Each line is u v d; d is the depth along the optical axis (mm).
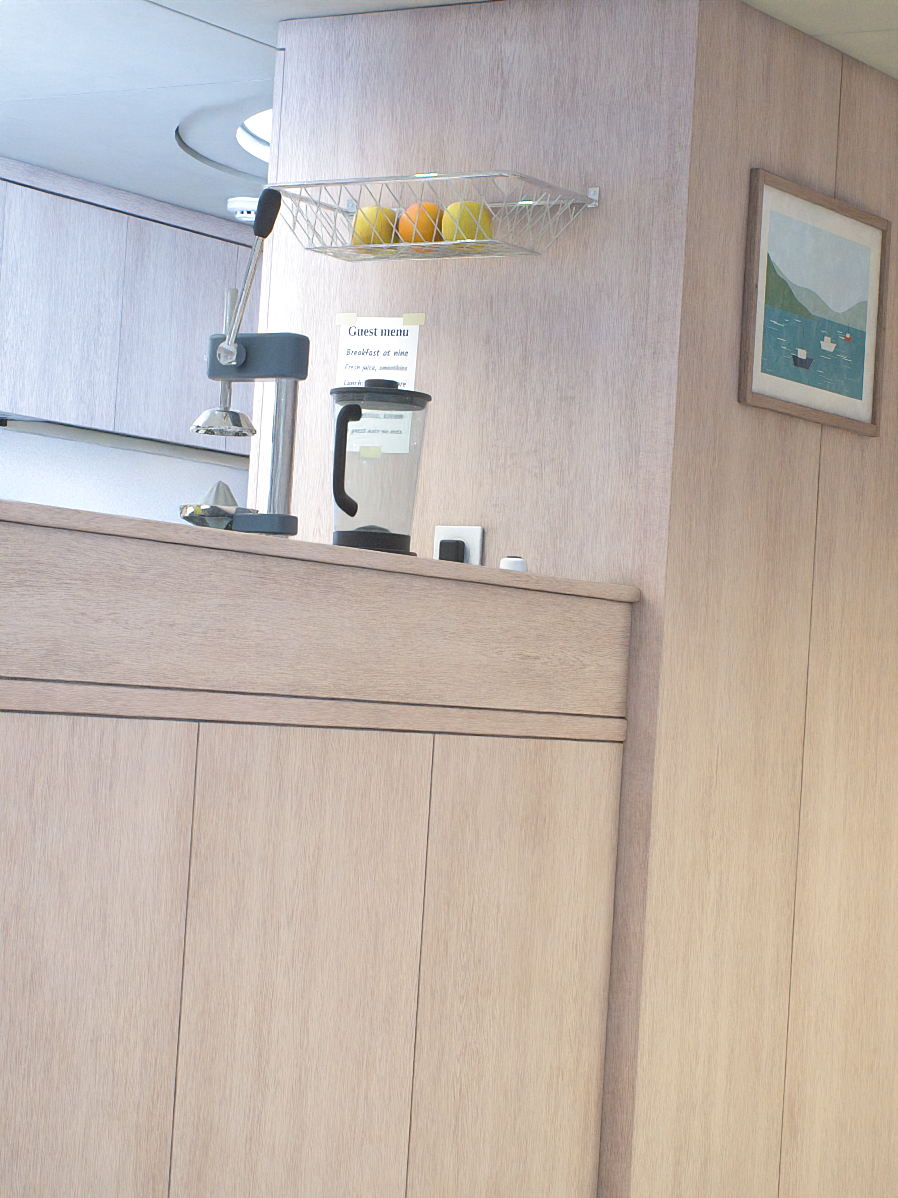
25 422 6554
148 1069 3464
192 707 3507
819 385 4740
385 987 3868
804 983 4776
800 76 4670
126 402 6558
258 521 3860
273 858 3656
